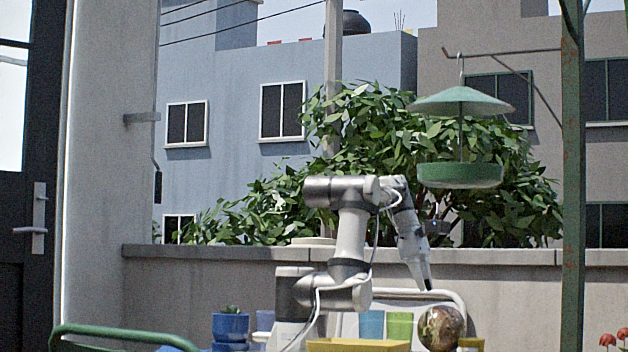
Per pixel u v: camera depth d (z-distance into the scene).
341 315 3.212
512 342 2.934
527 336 2.910
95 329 1.848
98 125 3.682
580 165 2.105
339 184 2.377
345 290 2.268
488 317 2.982
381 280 3.188
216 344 2.578
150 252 3.689
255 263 3.455
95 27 3.670
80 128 3.605
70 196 3.559
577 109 2.115
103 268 3.690
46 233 3.041
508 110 2.313
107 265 3.708
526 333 2.912
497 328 2.964
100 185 3.687
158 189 3.778
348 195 2.359
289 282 2.317
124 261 3.785
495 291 2.976
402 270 3.150
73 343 1.896
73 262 3.563
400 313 3.129
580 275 2.094
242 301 3.474
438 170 2.206
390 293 3.137
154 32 3.944
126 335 1.796
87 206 3.629
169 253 3.639
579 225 2.096
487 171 2.198
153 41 3.939
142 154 3.880
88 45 3.640
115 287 3.740
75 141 3.583
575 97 2.119
